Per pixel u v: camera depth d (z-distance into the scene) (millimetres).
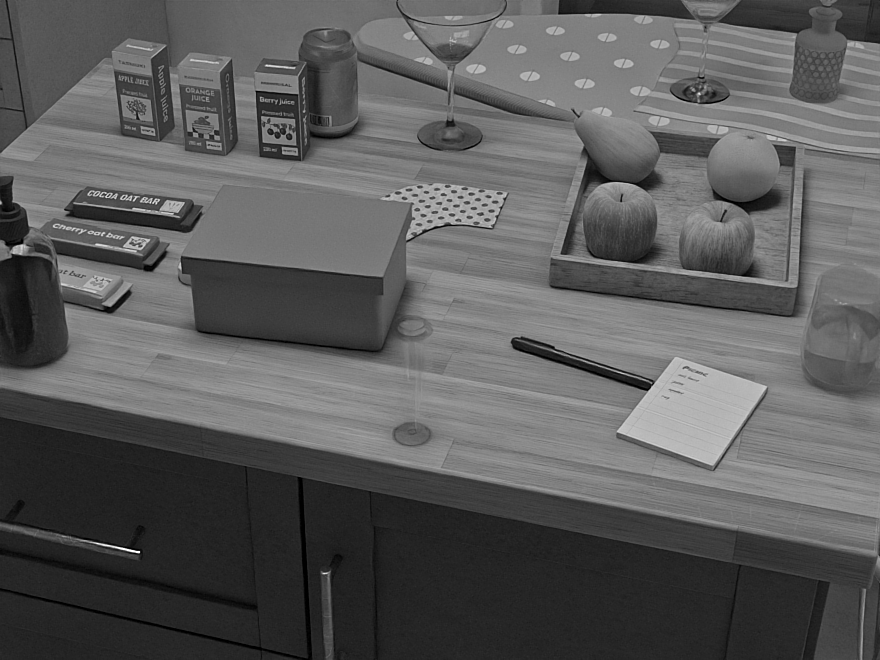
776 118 1916
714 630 1362
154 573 1529
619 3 4409
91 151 1766
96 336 1467
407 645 1484
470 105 3273
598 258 1577
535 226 1639
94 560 1544
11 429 1462
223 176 1721
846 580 1253
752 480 1304
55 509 1518
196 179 1715
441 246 1605
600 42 2093
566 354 1433
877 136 1880
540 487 1294
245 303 1443
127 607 1560
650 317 1502
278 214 1482
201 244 1436
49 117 1834
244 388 1402
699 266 1526
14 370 1421
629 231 1540
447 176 1725
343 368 1429
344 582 1450
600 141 1667
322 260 1415
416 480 1324
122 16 3153
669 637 1382
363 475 1338
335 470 1344
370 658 1499
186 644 1566
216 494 1443
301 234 1452
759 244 1602
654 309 1513
